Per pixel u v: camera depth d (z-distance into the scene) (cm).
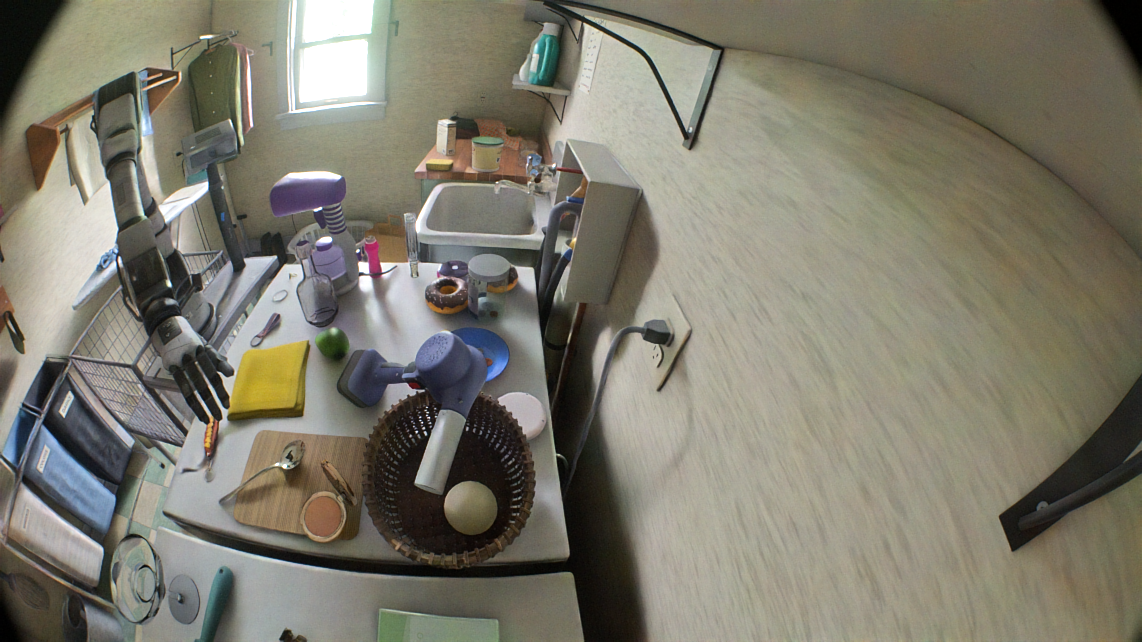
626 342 60.0
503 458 52.3
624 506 58.2
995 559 7.6
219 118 105.3
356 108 157.9
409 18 127.8
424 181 130.8
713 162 34.4
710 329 36.5
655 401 48.9
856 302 19.1
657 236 48.7
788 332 25.6
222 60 81.3
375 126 171.7
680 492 40.9
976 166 9.1
